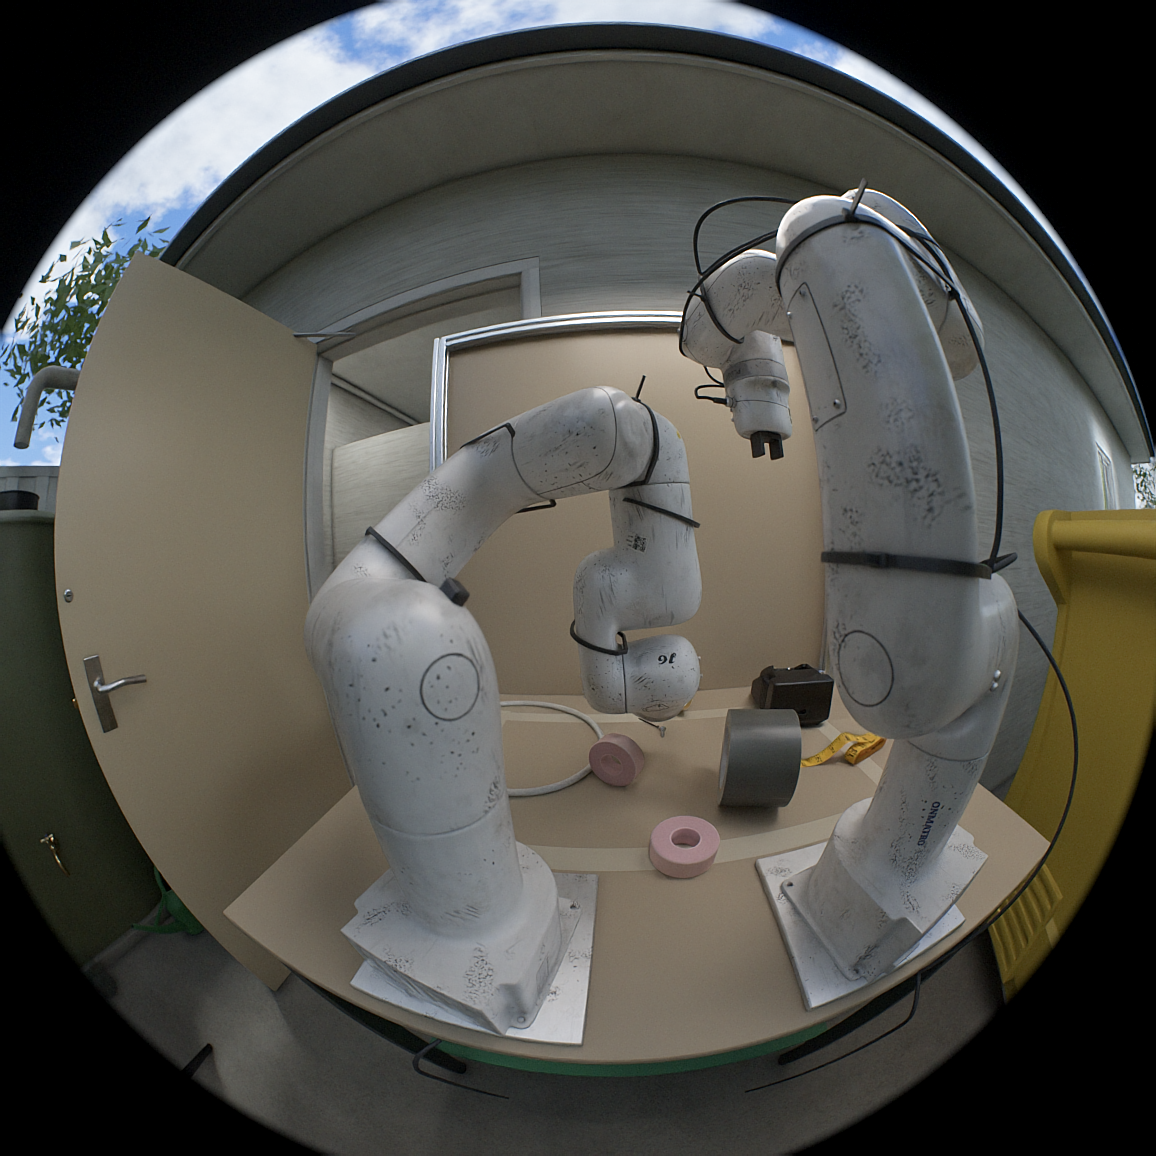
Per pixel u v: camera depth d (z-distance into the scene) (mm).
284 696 788
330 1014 299
